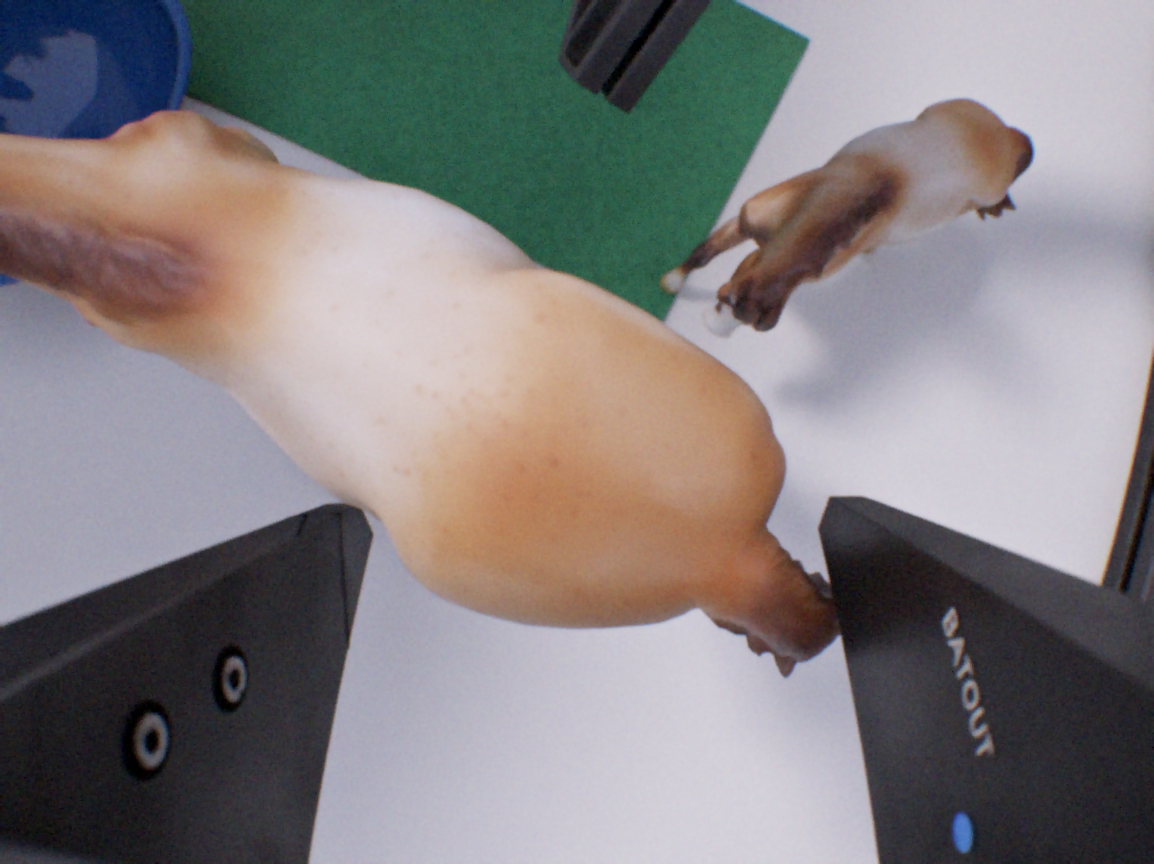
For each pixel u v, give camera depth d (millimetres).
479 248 97
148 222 84
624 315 91
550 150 364
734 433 95
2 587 324
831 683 343
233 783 74
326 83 363
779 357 360
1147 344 377
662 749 335
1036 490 360
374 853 321
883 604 94
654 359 90
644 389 88
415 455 87
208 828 67
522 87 367
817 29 387
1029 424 365
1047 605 58
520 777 330
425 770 328
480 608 96
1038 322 372
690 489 91
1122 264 382
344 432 92
